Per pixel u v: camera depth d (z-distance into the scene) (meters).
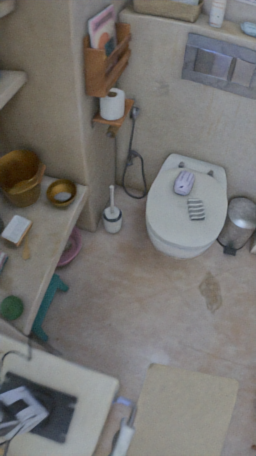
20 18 0.722
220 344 1.521
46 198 1.369
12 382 0.602
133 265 1.721
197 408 1.340
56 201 1.357
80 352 1.466
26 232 1.238
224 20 1.036
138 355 1.478
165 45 1.077
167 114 1.396
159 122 1.454
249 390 1.393
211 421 1.302
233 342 1.527
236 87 1.134
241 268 1.745
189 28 0.978
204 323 1.576
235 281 1.703
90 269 1.695
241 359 1.480
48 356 0.653
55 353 1.452
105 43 0.939
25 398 0.533
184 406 1.347
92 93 1.007
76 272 1.680
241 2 0.948
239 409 1.341
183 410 1.335
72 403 0.593
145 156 1.693
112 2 0.900
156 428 1.284
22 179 1.390
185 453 1.211
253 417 1.315
